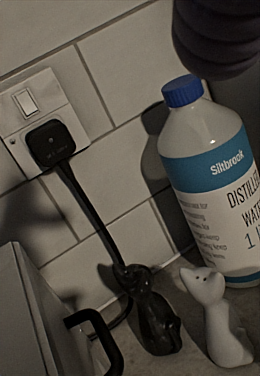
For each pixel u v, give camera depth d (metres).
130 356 0.396
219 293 0.301
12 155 0.369
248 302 0.391
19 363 0.181
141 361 0.386
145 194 0.446
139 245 0.467
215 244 0.380
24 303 0.219
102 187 0.421
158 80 0.405
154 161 0.436
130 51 0.382
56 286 0.439
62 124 0.336
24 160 0.359
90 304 0.467
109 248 0.451
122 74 0.387
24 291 0.230
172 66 0.406
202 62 0.059
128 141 0.415
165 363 0.372
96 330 0.259
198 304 0.416
